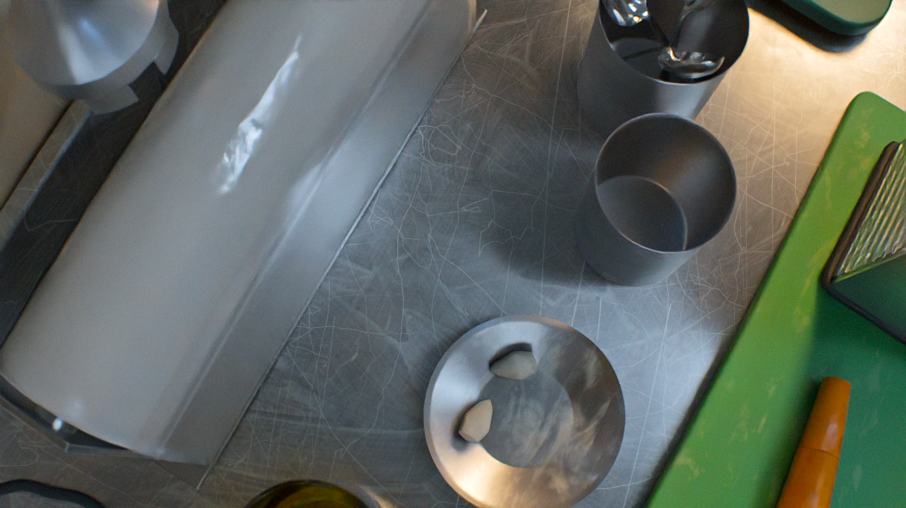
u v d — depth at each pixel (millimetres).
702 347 508
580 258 520
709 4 453
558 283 517
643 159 505
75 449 366
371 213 526
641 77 445
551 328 499
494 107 542
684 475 477
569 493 478
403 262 519
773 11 562
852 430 483
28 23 330
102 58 338
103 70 340
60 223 504
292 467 490
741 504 473
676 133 462
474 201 528
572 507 486
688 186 503
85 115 476
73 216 514
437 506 486
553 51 552
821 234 511
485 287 516
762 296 502
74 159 485
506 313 512
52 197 482
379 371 503
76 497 477
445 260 519
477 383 500
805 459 460
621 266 478
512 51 552
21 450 489
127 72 349
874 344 495
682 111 479
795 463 465
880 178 512
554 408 498
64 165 478
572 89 546
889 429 483
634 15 462
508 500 478
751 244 523
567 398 500
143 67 356
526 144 537
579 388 498
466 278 517
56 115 488
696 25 511
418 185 530
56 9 319
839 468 478
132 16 340
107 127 502
